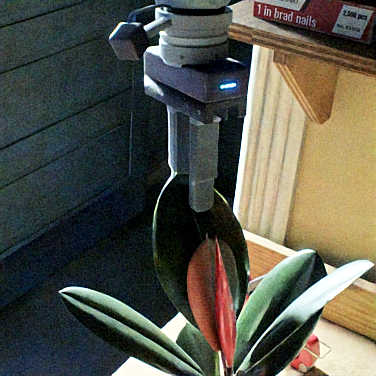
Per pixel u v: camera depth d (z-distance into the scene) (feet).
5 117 6.653
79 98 7.482
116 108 8.098
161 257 2.303
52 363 7.039
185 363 2.363
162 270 2.310
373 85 3.073
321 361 3.279
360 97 3.129
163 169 10.180
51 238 7.905
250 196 3.640
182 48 2.079
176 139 2.316
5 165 6.870
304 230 3.591
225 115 2.104
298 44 2.392
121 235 9.008
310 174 3.437
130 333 2.238
